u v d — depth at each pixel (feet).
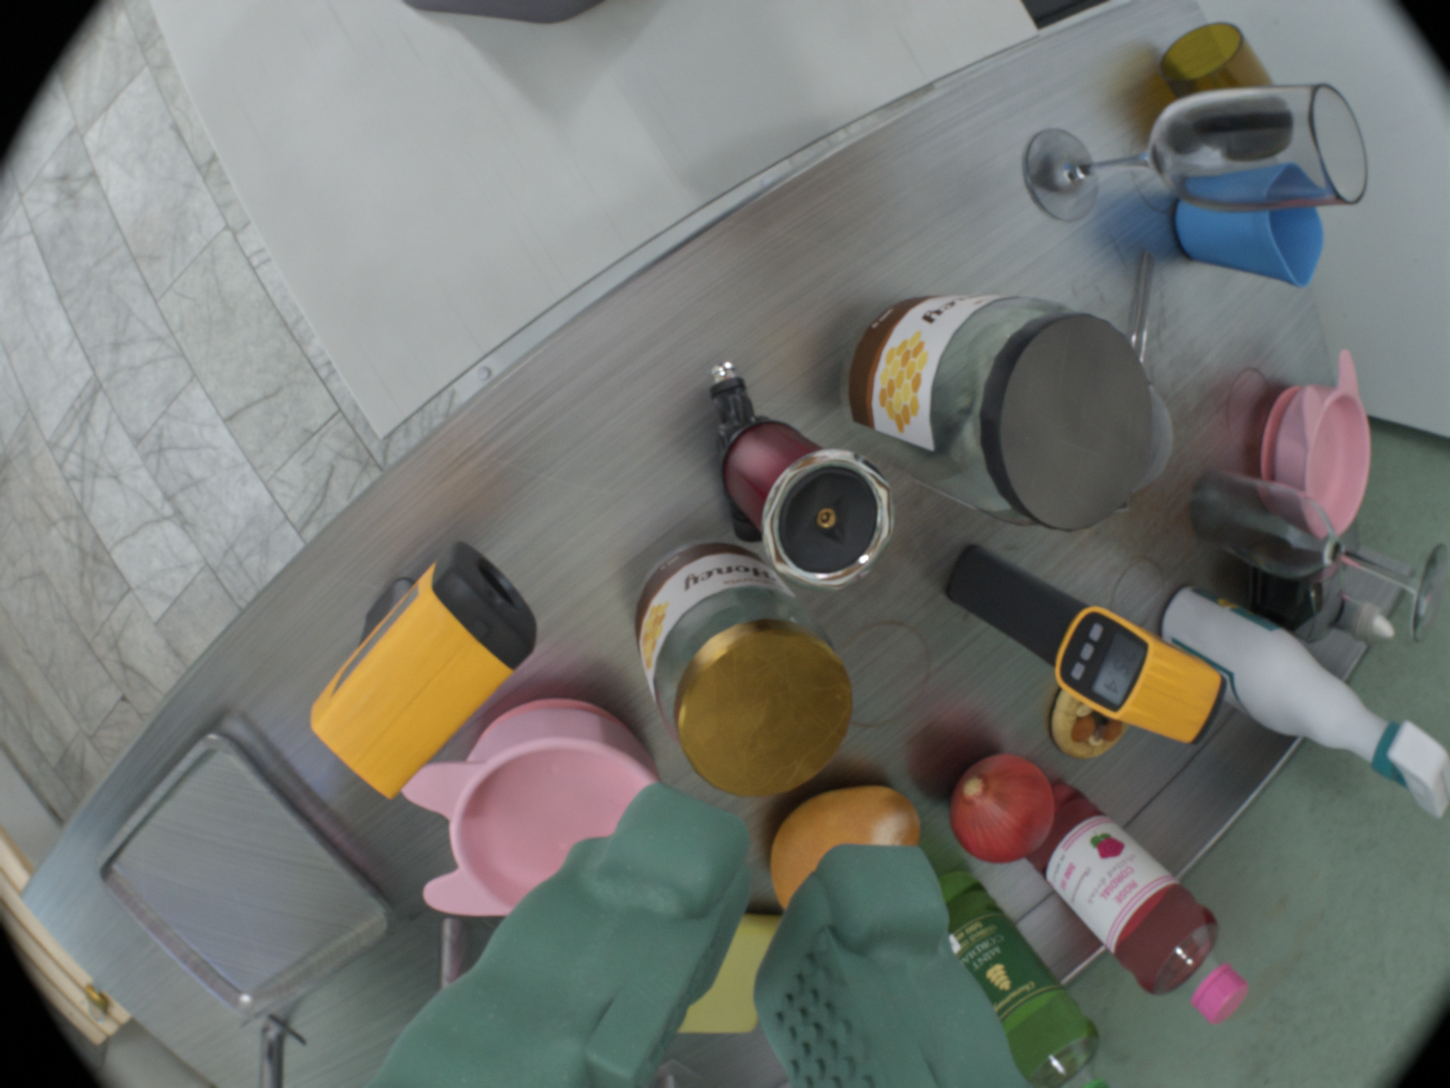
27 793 3.113
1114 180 1.359
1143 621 1.663
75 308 2.718
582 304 3.533
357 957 1.294
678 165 1.280
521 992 0.215
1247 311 1.539
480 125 1.167
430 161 1.161
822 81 1.297
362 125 1.103
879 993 0.252
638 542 1.303
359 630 1.210
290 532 3.442
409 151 1.144
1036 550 1.520
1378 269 1.775
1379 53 1.210
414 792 1.111
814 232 1.242
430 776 1.112
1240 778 1.698
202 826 1.191
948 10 1.309
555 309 3.505
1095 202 1.360
